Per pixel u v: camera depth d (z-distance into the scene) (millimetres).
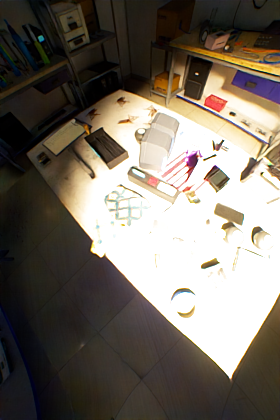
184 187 548
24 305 1073
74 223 1331
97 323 1011
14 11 1086
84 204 553
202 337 365
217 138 637
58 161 650
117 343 948
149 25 1477
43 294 1107
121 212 502
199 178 519
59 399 830
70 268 1181
